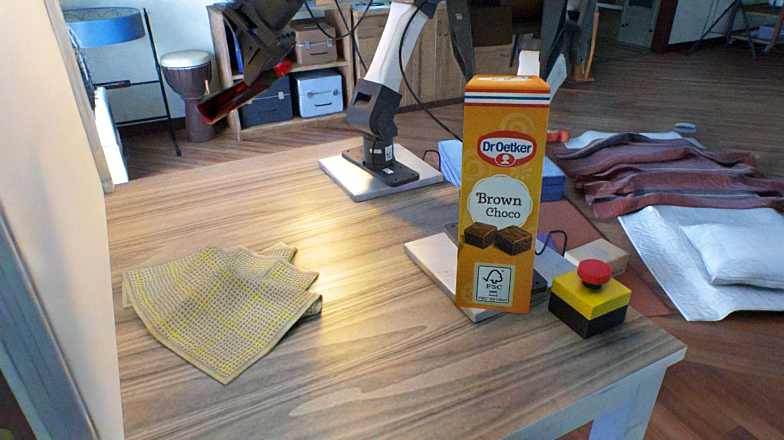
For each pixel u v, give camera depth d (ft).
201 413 1.865
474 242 1.371
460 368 2.030
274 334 2.170
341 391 1.941
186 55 11.310
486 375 1.996
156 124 12.586
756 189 9.092
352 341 2.170
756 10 18.887
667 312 6.626
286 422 1.825
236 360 2.076
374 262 2.669
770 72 16.500
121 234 2.955
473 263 1.389
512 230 1.340
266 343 2.145
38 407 0.950
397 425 1.806
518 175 1.295
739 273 6.611
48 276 1.313
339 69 13.131
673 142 11.035
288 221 3.050
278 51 2.981
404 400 1.899
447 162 9.872
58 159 1.946
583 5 2.430
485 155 1.296
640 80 15.972
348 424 1.813
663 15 18.475
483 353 2.097
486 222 1.348
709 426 5.159
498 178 1.307
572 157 10.847
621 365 2.028
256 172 3.656
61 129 2.234
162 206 3.240
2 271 0.825
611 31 22.790
